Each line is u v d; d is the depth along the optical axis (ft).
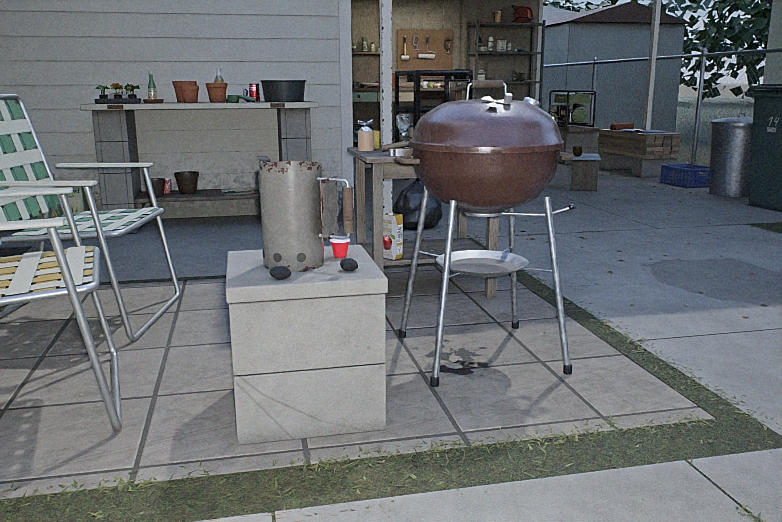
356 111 32.055
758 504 4.988
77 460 5.621
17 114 9.110
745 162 18.415
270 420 5.848
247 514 4.901
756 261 11.868
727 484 5.239
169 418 6.329
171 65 15.278
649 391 6.849
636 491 5.154
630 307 9.434
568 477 5.342
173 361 7.651
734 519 4.817
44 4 14.478
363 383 5.944
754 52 20.076
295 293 5.598
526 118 6.628
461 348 7.969
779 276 10.931
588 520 4.812
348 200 5.808
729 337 8.295
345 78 16.083
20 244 13.406
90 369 7.440
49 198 9.329
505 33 32.626
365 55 31.538
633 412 6.414
